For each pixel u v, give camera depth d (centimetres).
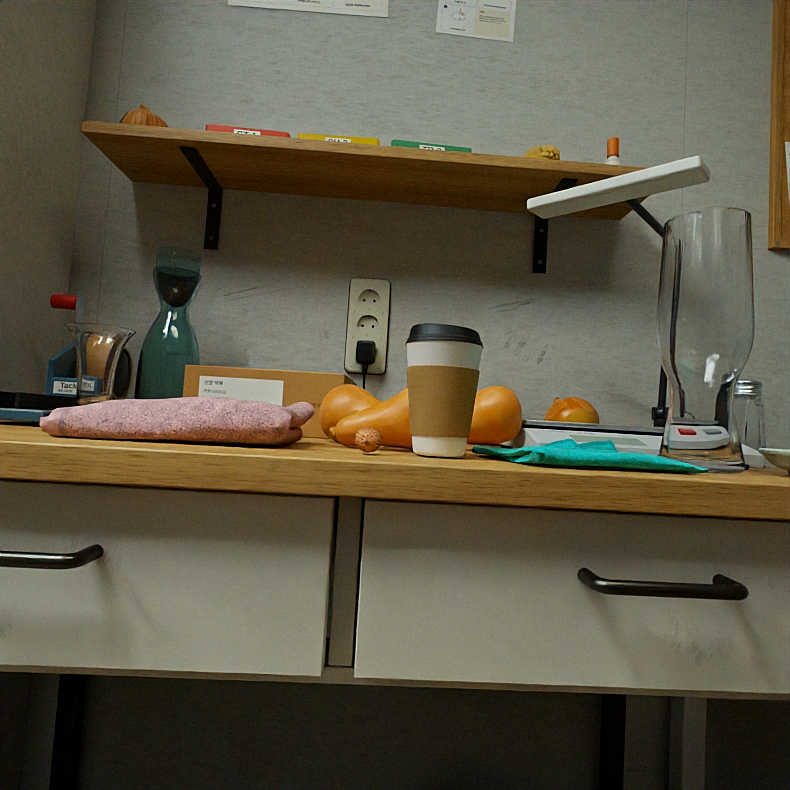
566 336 98.3
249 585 36.9
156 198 95.9
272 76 98.3
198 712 91.4
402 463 35.8
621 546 38.4
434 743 93.0
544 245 98.3
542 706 94.3
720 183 101.4
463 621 37.5
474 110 99.8
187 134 79.7
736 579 38.7
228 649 36.6
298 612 37.0
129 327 94.4
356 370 95.0
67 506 36.6
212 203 95.6
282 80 98.3
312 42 99.0
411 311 97.1
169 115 96.9
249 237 96.4
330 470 35.5
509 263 98.5
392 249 97.6
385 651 37.2
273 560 37.1
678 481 36.6
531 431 58.1
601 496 36.3
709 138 101.8
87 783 89.9
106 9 97.4
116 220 95.4
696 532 38.7
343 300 96.6
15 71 77.6
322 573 37.2
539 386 97.5
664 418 85.6
